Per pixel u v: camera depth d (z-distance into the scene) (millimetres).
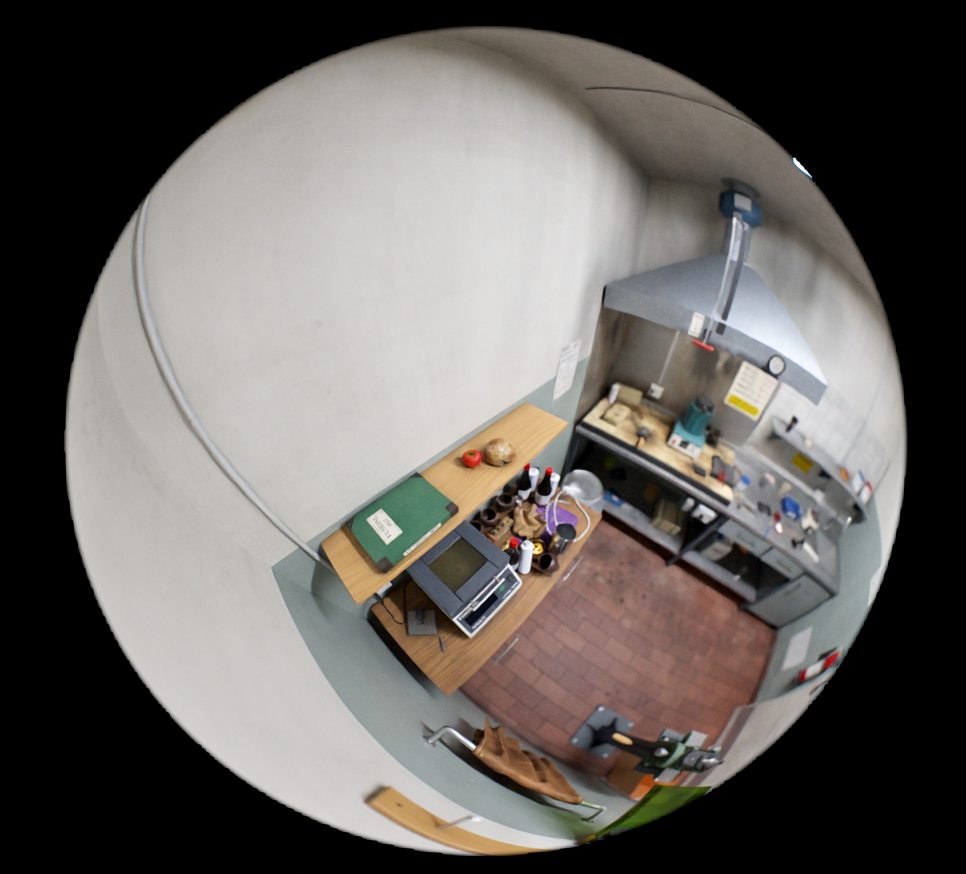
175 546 182
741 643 1074
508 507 1214
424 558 862
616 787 412
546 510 1268
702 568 1494
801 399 929
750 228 585
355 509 638
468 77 175
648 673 1155
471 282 566
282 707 156
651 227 1170
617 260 1108
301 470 469
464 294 571
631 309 1085
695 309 866
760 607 1108
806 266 498
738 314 753
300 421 426
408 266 433
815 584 655
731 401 1377
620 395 1926
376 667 582
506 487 1380
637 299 1036
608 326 1415
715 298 814
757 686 663
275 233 233
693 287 872
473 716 829
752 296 707
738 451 1455
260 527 431
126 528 88
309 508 521
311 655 348
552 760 714
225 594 241
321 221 273
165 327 164
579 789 348
